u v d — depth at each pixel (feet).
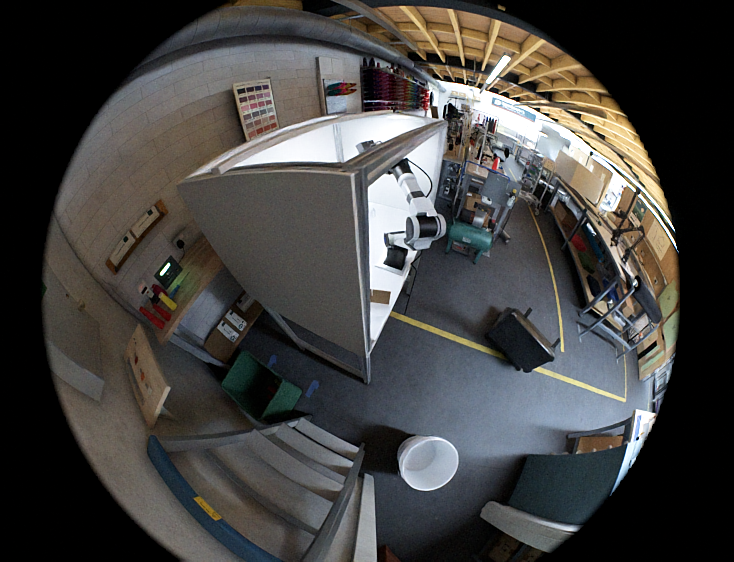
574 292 5.146
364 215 0.729
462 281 5.742
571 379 3.356
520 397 3.553
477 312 5.095
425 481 2.362
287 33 1.248
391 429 3.617
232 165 0.817
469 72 6.361
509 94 8.096
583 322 4.327
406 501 2.552
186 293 2.470
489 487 2.355
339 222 0.707
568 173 6.481
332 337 2.037
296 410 3.916
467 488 2.497
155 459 0.446
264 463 1.738
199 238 3.401
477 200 7.056
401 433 3.546
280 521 0.780
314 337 4.969
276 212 0.824
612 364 2.880
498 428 3.239
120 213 1.347
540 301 5.097
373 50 3.324
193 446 0.903
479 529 1.571
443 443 2.717
